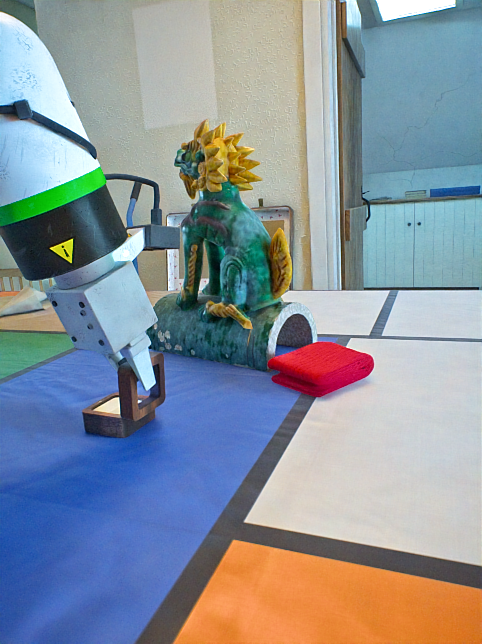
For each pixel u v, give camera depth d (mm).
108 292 443
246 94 1971
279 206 1978
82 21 2150
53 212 390
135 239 487
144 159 2202
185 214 2145
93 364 784
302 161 1955
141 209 2269
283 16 1852
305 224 2011
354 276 2445
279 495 399
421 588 296
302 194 1986
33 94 364
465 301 1038
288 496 397
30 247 400
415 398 568
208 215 738
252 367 707
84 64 2196
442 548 327
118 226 435
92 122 2252
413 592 293
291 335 799
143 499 407
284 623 278
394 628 270
